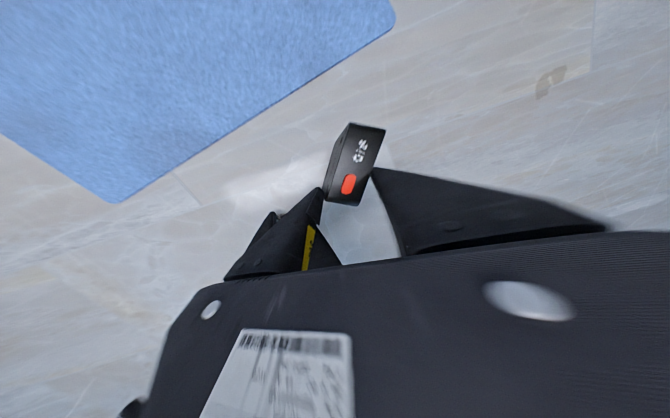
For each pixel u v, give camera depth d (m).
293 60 0.154
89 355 0.271
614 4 0.161
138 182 0.181
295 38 0.149
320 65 0.157
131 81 0.151
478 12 0.155
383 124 0.183
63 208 0.188
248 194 0.198
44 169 0.173
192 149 0.174
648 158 0.221
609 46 0.173
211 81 0.155
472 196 0.050
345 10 0.145
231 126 0.169
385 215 0.222
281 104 0.169
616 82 0.185
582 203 0.239
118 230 0.202
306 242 0.090
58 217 0.191
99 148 0.167
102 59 0.144
